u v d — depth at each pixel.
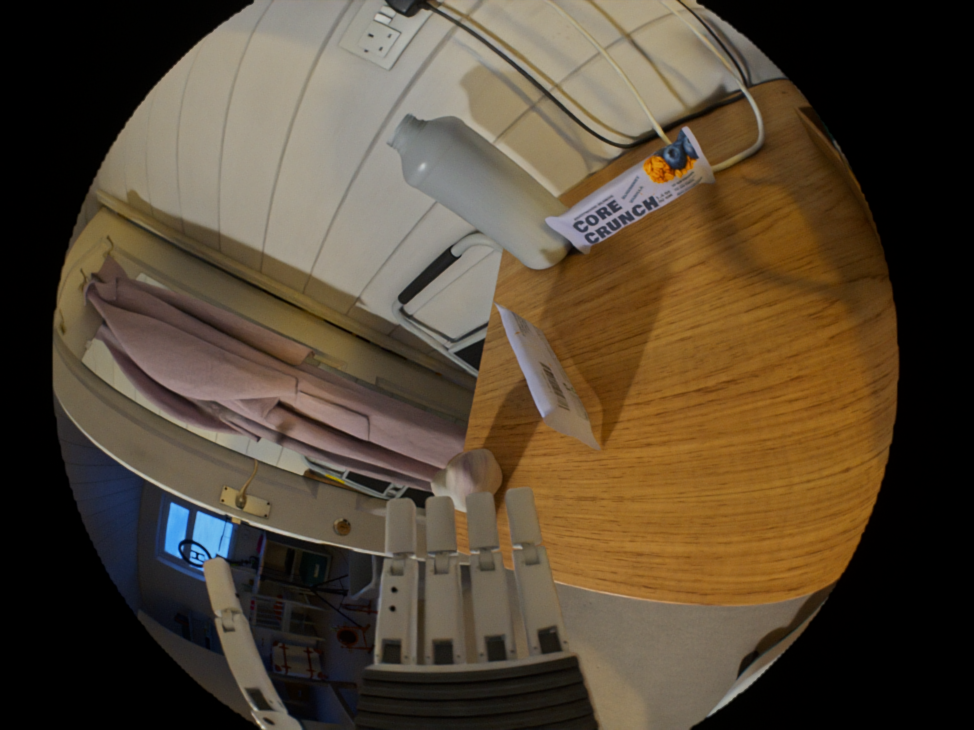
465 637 1.152
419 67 0.289
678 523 0.151
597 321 0.272
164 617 1.581
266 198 0.512
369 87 0.317
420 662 1.259
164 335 0.455
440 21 0.229
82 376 0.324
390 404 0.850
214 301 0.692
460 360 0.878
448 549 0.132
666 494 0.165
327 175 0.461
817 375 0.110
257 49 0.227
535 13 0.206
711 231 0.200
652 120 0.228
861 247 0.081
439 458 0.808
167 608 1.710
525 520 0.141
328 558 2.827
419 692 0.066
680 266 0.217
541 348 0.268
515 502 0.148
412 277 0.687
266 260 0.699
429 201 0.494
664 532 0.155
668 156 0.195
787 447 0.115
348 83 0.310
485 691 0.066
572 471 0.231
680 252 0.221
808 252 0.126
